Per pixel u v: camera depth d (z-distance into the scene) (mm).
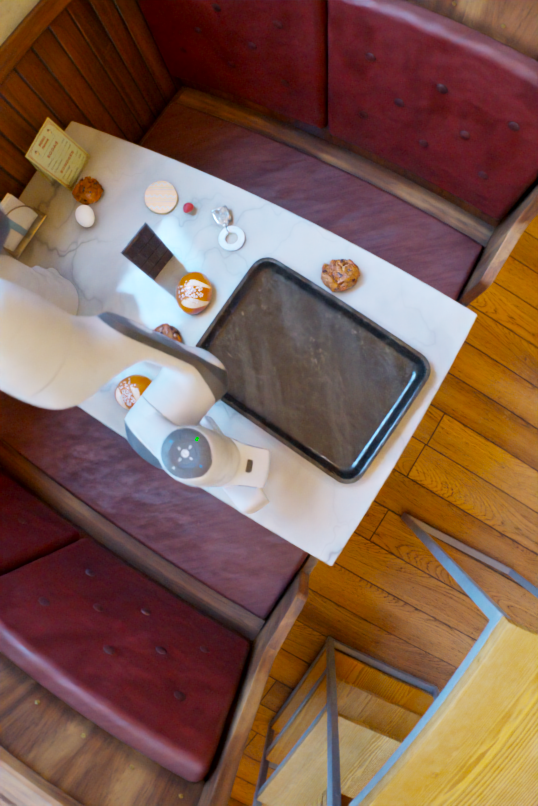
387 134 989
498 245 996
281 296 934
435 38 633
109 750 605
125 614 917
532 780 608
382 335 890
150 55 1126
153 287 970
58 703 641
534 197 833
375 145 1060
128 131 1272
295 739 1368
